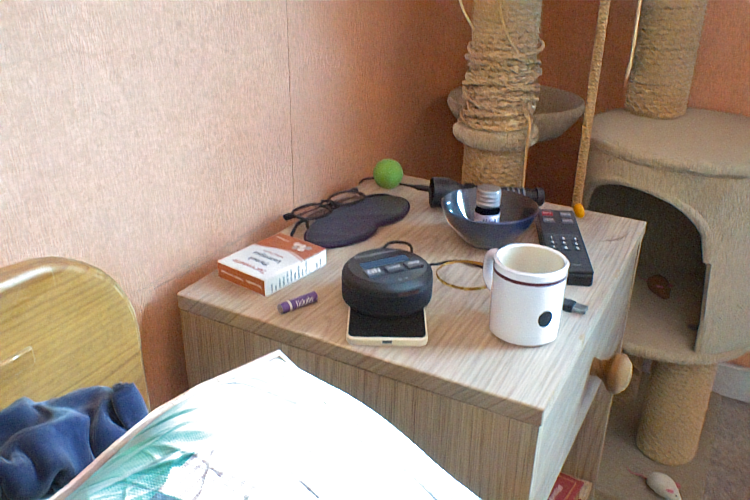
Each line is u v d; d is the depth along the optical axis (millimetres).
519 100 1016
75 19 604
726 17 1182
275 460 301
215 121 786
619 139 1022
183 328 753
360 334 654
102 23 629
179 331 810
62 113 613
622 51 1277
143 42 674
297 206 968
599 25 925
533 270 686
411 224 905
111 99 655
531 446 593
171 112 725
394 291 666
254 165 865
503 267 635
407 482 329
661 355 1063
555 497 1017
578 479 1099
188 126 751
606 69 1302
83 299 586
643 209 1267
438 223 909
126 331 637
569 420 726
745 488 1184
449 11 1262
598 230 895
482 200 821
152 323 768
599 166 1046
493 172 1058
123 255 710
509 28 973
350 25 986
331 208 903
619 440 1241
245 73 813
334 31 955
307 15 893
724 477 1206
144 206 721
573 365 653
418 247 844
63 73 605
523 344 652
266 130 871
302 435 328
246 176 856
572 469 1102
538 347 655
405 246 846
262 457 299
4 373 529
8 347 533
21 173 591
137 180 705
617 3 1253
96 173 659
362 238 850
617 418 1295
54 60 595
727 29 1187
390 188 1011
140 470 289
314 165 983
